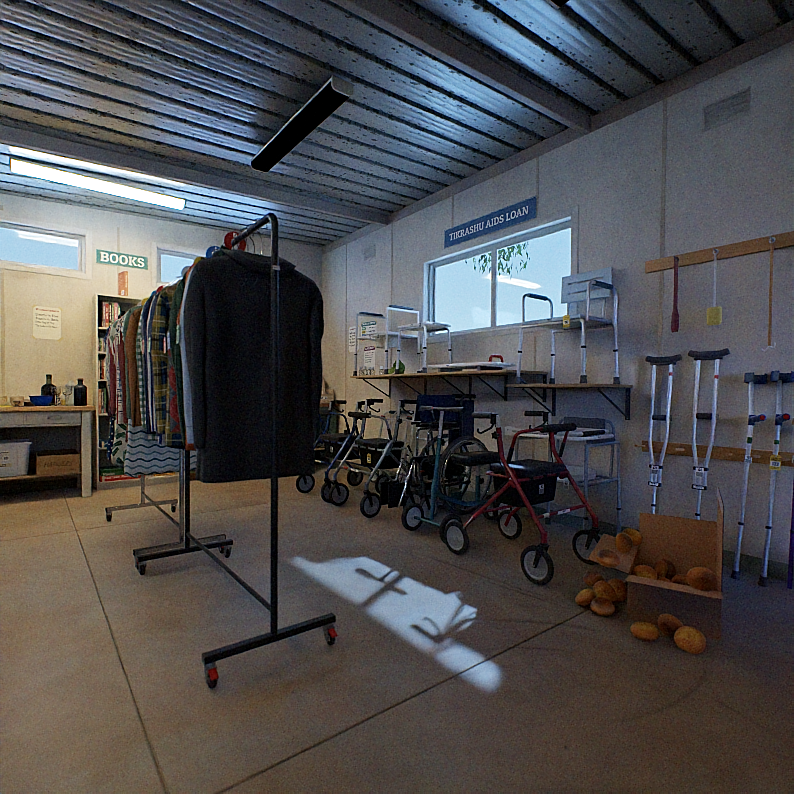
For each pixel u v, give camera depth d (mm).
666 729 1342
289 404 1764
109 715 1383
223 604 2107
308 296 1805
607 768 1201
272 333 1624
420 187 4332
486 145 3580
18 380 4330
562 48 2540
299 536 3104
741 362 2561
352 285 5609
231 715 1387
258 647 1756
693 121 2736
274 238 1617
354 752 1248
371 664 1652
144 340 2202
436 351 4467
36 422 3969
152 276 4973
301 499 4167
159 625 1914
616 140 3093
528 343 3647
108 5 2193
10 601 2121
